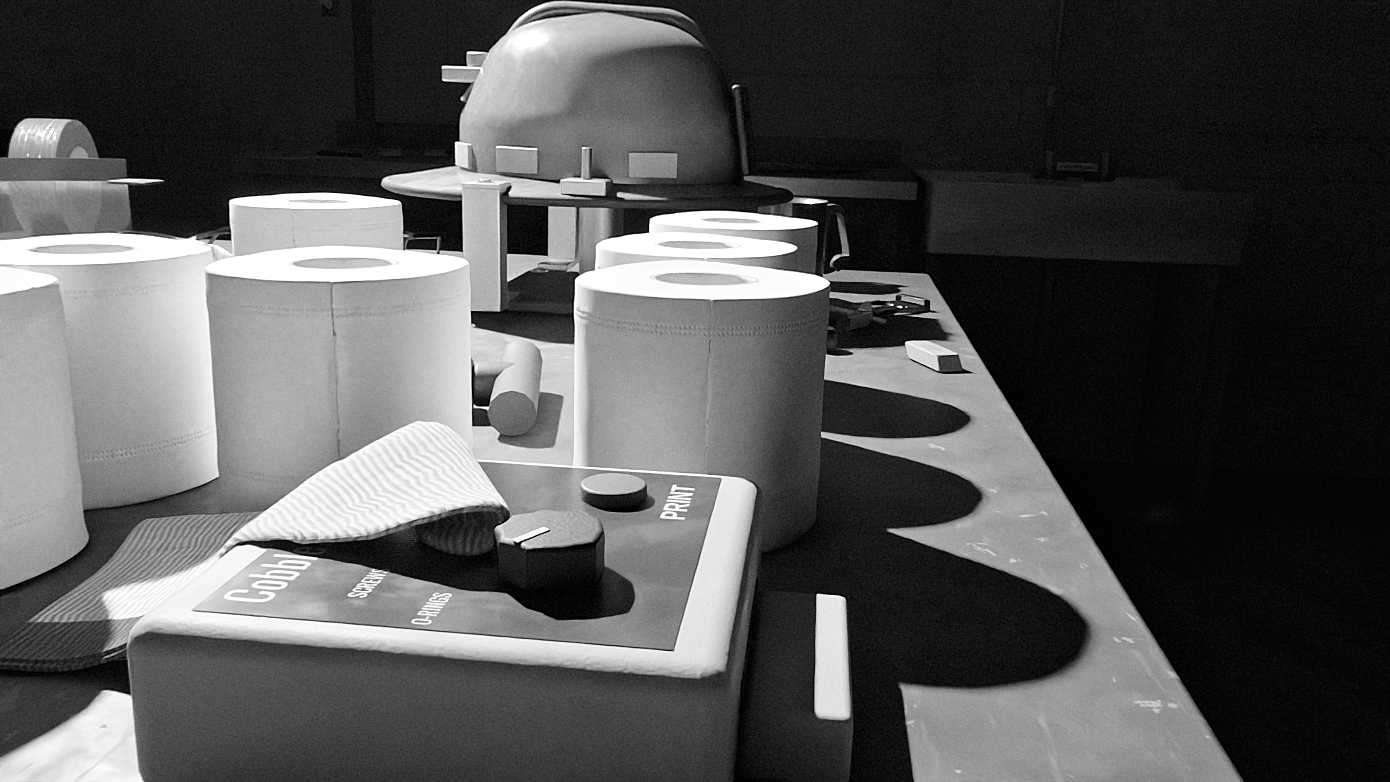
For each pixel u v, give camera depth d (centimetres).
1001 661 37.6
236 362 44.9
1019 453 60.8
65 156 126.6
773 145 304.6
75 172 121.0
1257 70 288.6
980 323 311.6
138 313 47.4
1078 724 33.8
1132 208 244.5
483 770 27.1
